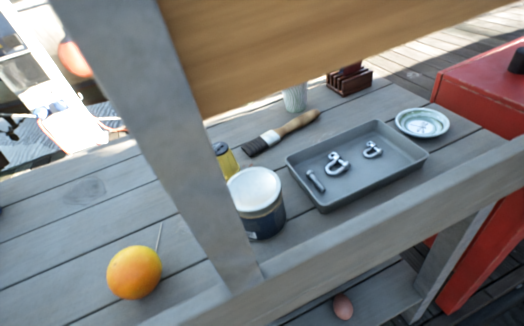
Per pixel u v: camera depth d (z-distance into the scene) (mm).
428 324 1030
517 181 449
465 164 378
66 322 411
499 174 399
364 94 707
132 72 131
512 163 393
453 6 209
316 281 370
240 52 166
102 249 497
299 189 516
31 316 428
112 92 133
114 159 695
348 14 179
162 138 157
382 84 723
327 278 379
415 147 499
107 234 520
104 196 601
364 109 658
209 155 177
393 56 2569
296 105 682
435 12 205
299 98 667
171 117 152
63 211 590
